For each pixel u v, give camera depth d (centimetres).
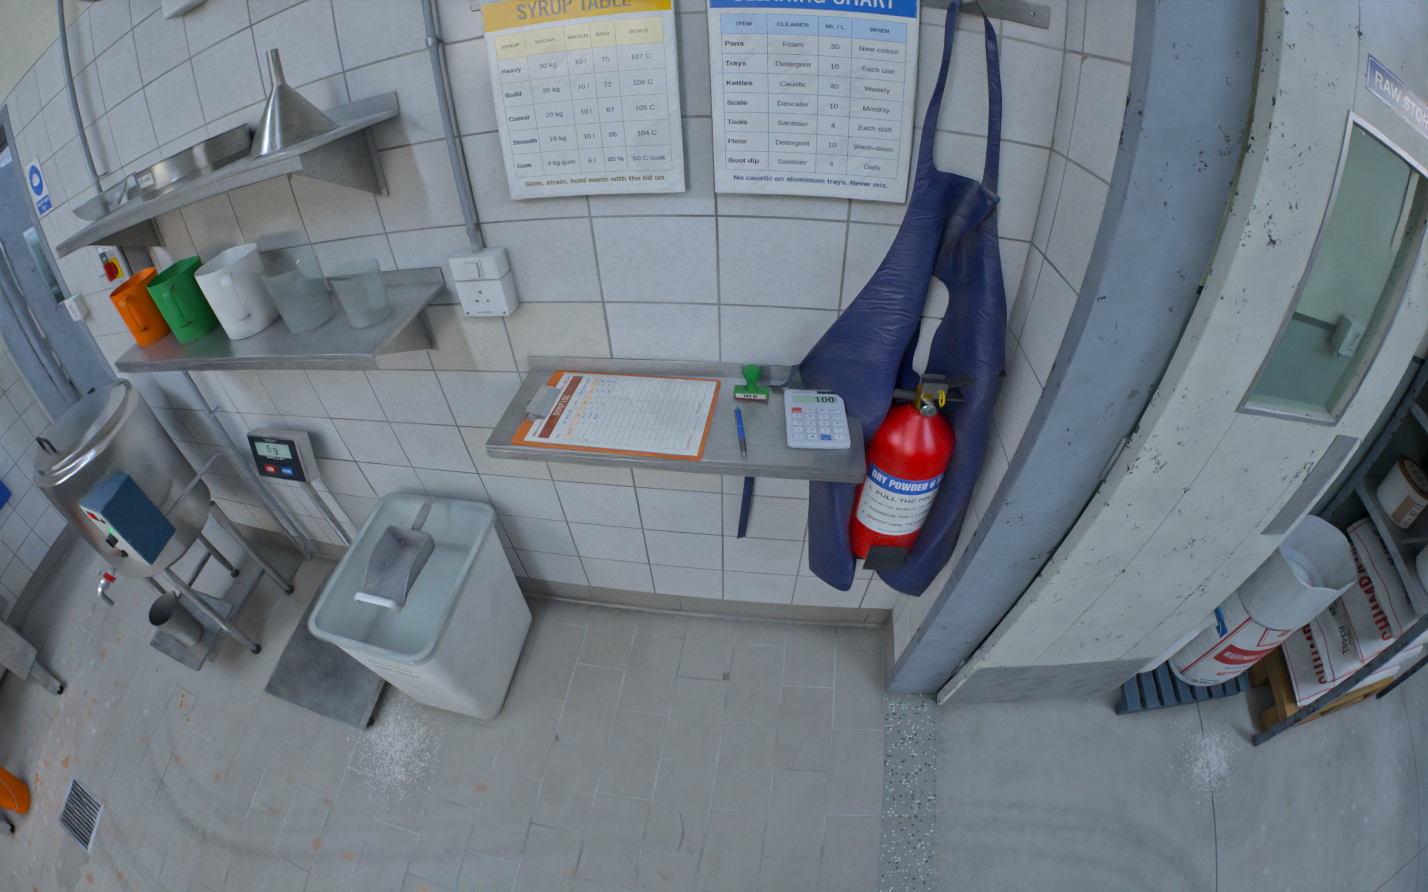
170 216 92.5
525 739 146.3
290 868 103.8
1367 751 79.8
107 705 132.4
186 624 139.8
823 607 166.3
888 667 155.1
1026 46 56.6
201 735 133.6
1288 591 89.9
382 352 96.5
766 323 99.4
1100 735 129.4
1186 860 87.0
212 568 191.8
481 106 75.6
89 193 86.1
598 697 157.2
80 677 138.6
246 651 162.9
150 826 99.5
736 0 58.8
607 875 114.7
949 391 93.1
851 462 90.2
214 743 132.3
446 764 138.6
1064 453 78.5
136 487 108.1
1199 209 47.0
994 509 92.6
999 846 110.0
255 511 185.1
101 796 100.8
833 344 94.6
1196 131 40.4
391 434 136.4
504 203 88.3
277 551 200.2
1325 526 97.4
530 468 137.4
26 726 109.2
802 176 77.0
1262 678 120.7
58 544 186.0
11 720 107.5
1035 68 58.7
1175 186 46.2
